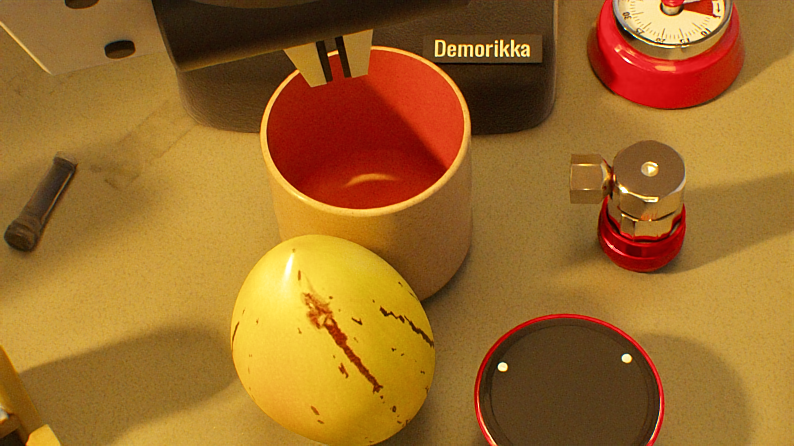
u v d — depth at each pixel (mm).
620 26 679
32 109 711
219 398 626
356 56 405
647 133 685
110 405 627
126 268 662
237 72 670
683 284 643
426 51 664
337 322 536
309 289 534
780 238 653
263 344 544
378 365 546
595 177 607
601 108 694
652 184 604
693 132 684
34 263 666
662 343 629
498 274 651
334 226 583
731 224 658
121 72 720
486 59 660
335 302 536
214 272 659
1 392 574
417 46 668
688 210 662
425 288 628
